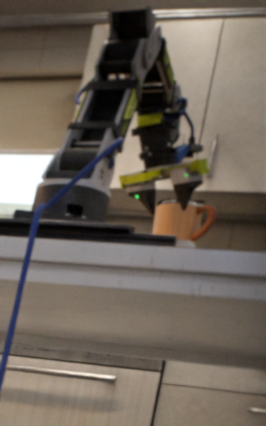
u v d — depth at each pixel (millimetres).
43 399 1858
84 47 2664
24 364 1891
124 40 1005
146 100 1234
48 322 1387
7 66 2750
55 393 1851
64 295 1030
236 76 2127
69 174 877
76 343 1652
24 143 2647
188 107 2156
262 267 735
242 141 2086
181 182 1239
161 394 1782
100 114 1000
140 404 1779
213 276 757
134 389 1790
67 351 1857
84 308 1133
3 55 2765
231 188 2071
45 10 2620
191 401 1756
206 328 1175
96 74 999
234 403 1725
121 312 1123
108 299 1013
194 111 2147
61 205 853
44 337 1675
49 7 2597
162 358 1592
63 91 2641
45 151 2605
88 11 2589
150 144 1254
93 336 1533
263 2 2395
